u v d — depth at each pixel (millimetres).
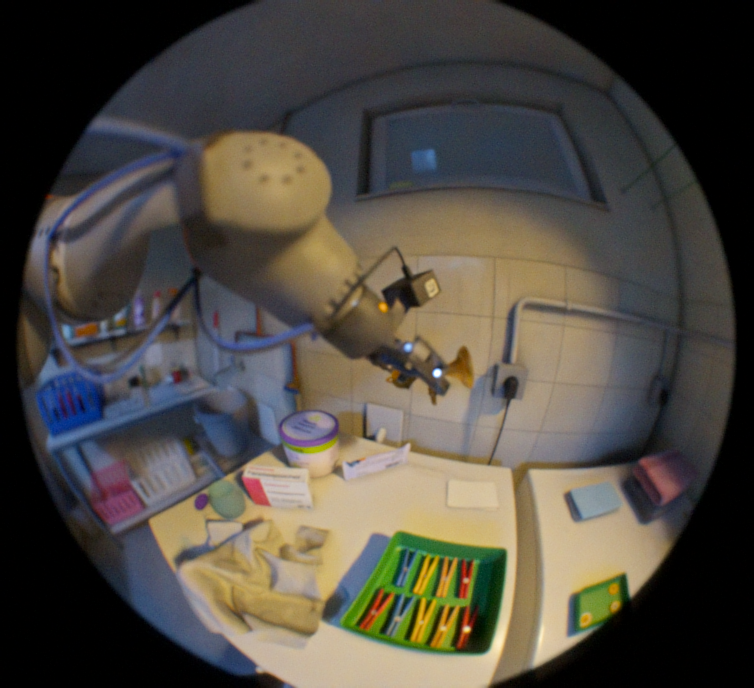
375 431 641
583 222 296
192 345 1285
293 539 223
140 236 55
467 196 429
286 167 91
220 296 989
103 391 481
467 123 397
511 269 418
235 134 68
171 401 795
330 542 231
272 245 118
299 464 370
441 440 562
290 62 238
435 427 565
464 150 437
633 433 256
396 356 217
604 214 250
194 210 67
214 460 700
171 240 947
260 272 135
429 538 207
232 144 65
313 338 184
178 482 758
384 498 340
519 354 440
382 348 220
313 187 111
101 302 56
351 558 203
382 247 555
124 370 72
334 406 712
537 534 187
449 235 473
